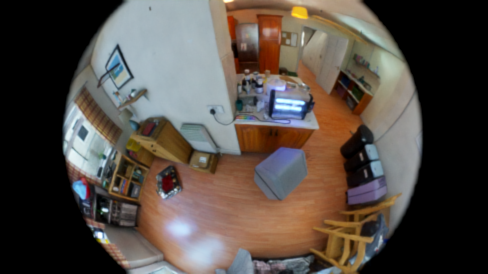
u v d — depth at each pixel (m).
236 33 1.834
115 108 0.927
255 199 1.220
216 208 1.170
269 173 0.662
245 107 1.038
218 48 0.462
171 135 1.178
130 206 0.809
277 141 1.209
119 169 1.028
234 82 0.881
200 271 0.498
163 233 0.838
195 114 0.974
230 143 1.380
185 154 1.498
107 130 0.757
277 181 0.604
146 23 0.192
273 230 0.934
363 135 0.861
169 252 0.629
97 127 0.532
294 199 1.148
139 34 0.239
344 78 2.095
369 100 1.382
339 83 2.540
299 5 0.762
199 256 0.691
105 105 0.676
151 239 0.693
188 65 0.544
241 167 1.511
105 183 0.511
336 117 1.949
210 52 0.473
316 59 3.065
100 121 0.596
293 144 1.205
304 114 0.853
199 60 0.517
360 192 0.666
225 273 0.491
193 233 0.926
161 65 0.518
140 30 0.215
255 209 1.138
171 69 0.559
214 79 0.637
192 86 0.694
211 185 1.372
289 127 0.956
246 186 1.338
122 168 1.036
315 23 1.339
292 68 2.940
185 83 0.671
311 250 0.585
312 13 0.954
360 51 1.071
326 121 1.896
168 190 1.265
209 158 1.389
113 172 0.707
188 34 0.360
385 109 0.498
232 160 1.590
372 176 0.566
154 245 0.630
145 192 1.241
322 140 1.633
